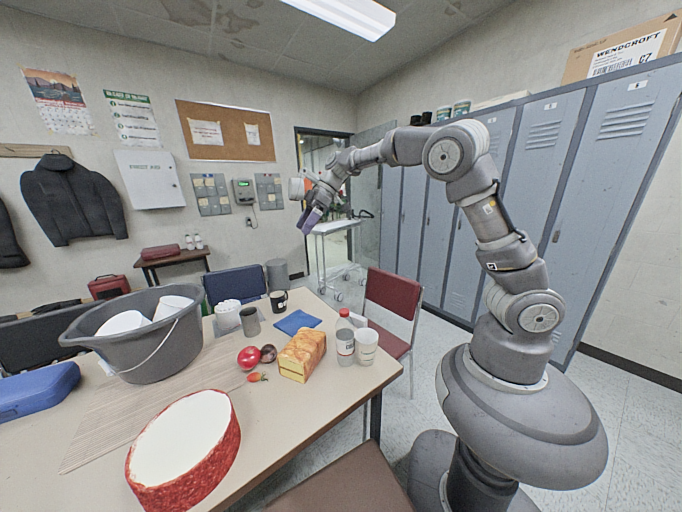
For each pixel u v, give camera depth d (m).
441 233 1.938
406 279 1.163
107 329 0.623
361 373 0.700
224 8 1.504
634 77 0.981
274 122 2.507
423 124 2.029
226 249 2.576
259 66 2.228
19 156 1.584
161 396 0.645
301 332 0.767
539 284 0.403
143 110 1.886
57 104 1.625
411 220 2.178
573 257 1.273
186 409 0.509
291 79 2.489
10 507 0.428
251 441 0.523
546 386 0.460
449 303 2.029
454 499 0.687
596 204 1.156
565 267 1.312
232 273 1.426
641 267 1.347
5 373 0.929
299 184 0.592
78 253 1.892
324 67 2.298
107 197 1.831
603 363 1.567
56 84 1.599
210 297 1.394
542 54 1.492
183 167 2.146
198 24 1.637
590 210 1.178
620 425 1.175
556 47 1.434
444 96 2.074
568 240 1.275
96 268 1.982
